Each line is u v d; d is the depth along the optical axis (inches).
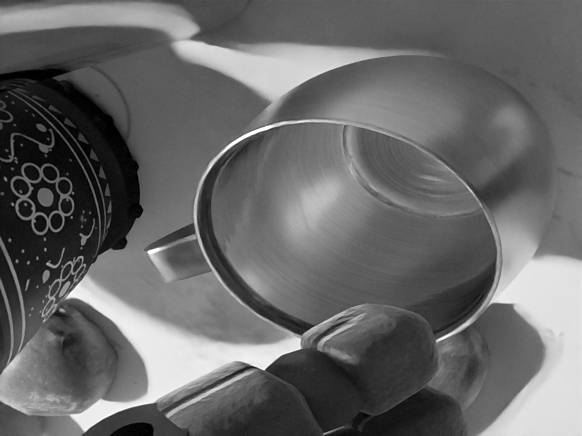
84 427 18.86
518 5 8.55
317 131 9.67
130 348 15.74
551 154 7.37
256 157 8.46
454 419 3.91
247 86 10.89
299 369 3.49
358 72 7.02
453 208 10.13
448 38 9.19
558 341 10.88
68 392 14.82
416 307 8.09
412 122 5.98
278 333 13.42
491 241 9.06
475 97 6.73
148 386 16.26
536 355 11.20
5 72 6.31
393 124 5.89
